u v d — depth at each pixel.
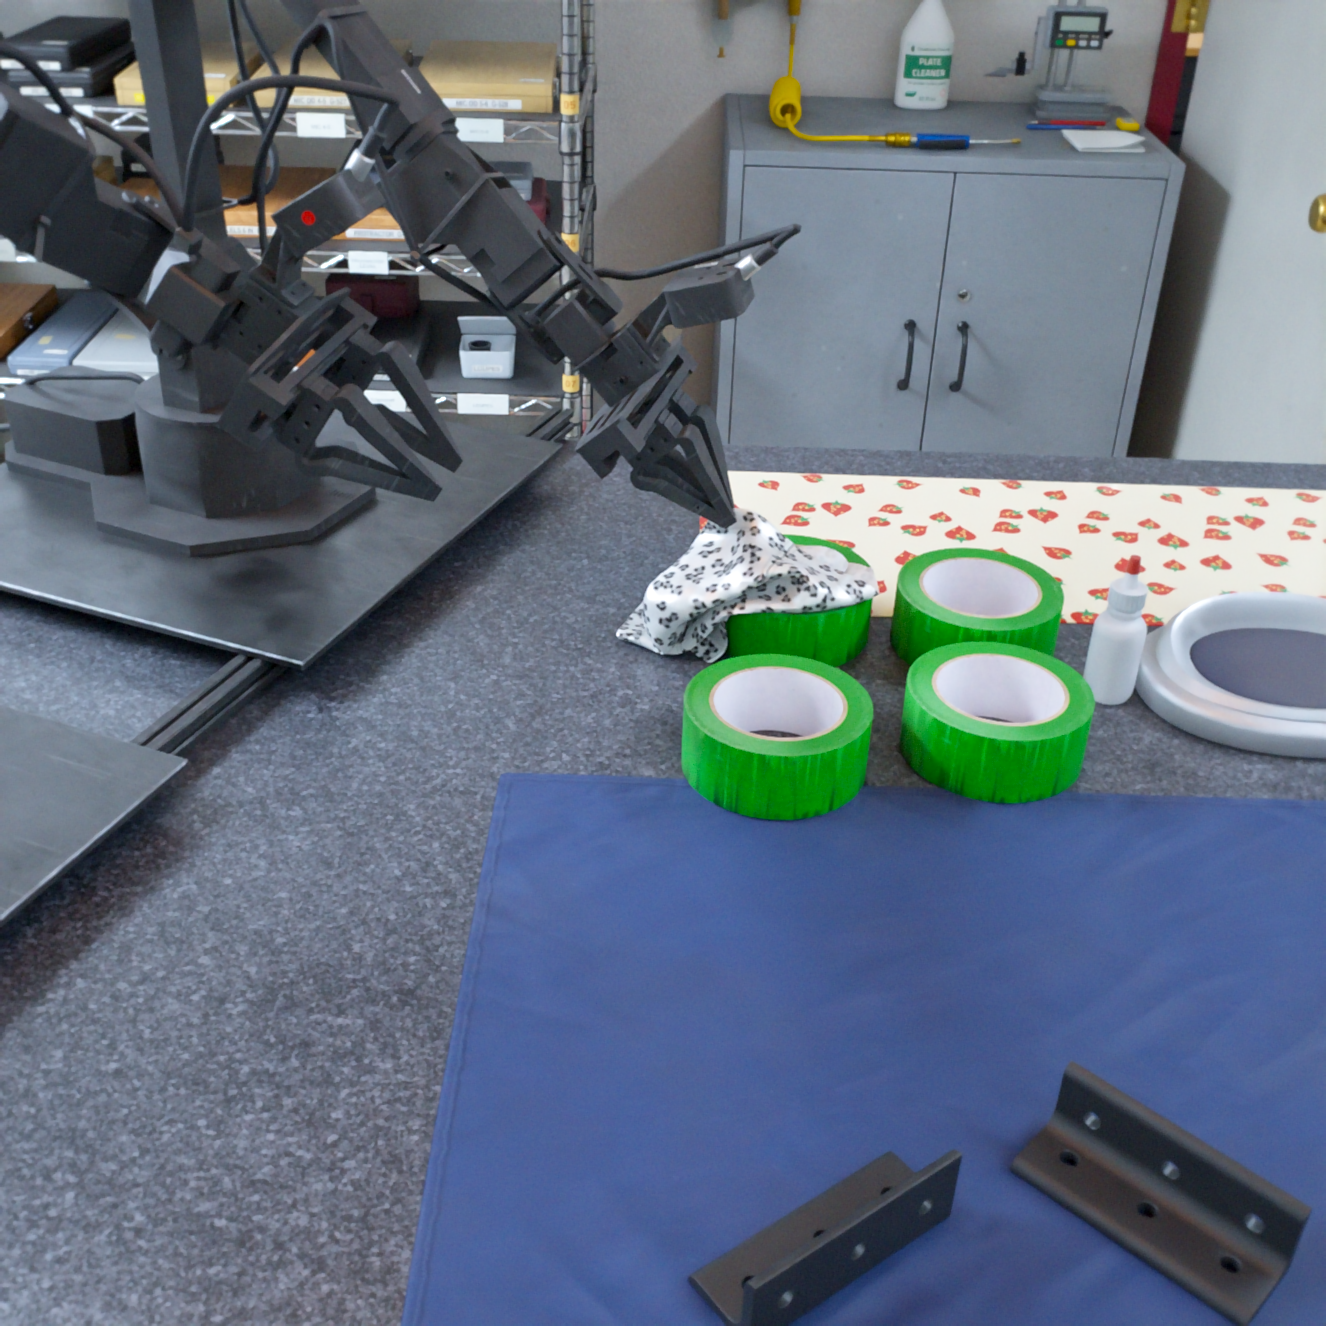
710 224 3.025
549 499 1.238
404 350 0.886
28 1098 0.697
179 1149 0.675
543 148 2.953
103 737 0.893
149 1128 0.684
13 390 1.192
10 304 2.631
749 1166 0.675
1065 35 2.705
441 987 0.764
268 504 1.126
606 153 2.956
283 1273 0.623
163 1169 0.665
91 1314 0.605
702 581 1.011
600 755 0.937
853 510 1.234
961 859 0.860
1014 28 2.824
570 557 1.154
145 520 1.109
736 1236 0.643
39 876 0.787
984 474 1.302
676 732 0.961
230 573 1.064
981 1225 0.652
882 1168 0.667
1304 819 0.901
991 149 2.562
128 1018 0.741
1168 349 2.916
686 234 3.036
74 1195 0.653
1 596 1.081
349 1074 0.714
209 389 1.096
